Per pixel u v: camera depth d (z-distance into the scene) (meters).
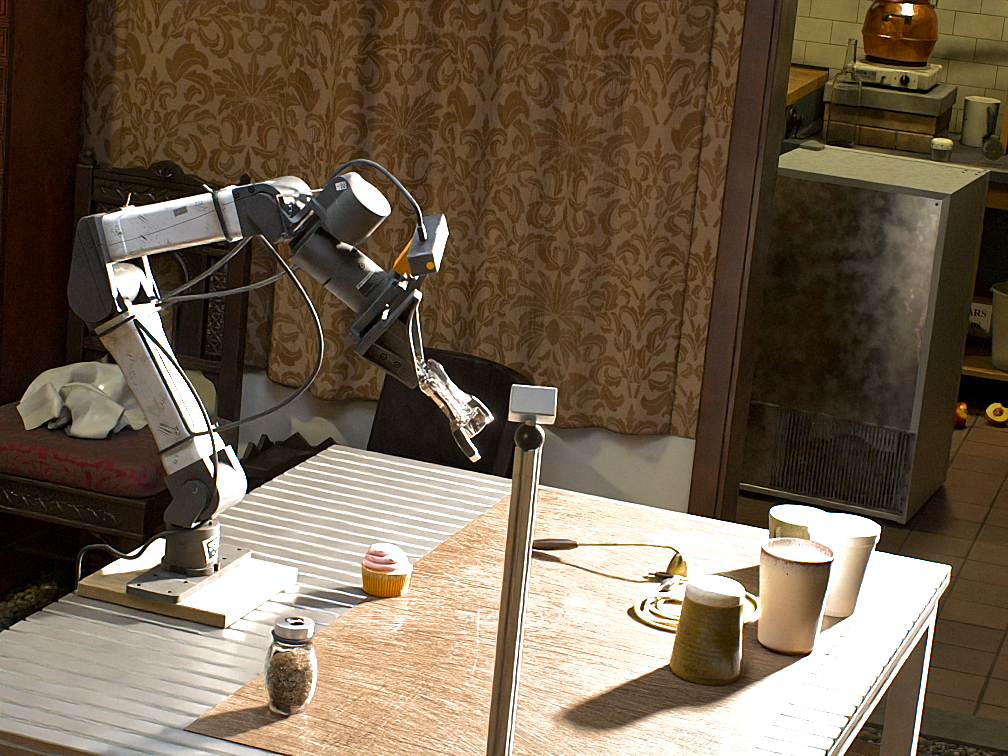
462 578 3.098
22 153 4.941
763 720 2.737
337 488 3.413
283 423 5.181
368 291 2.805
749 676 2.862
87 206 5.058
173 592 2.884
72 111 5.116
